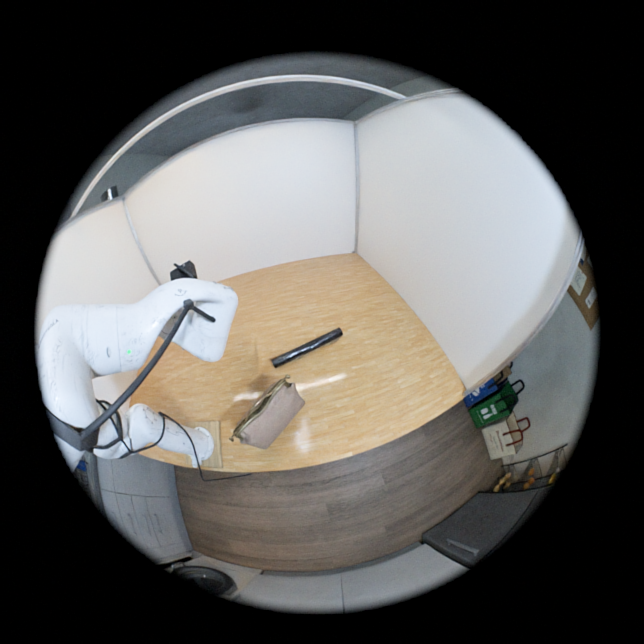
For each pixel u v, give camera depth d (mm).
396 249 742
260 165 594
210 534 370
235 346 686
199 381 573
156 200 461
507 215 140
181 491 606
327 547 425
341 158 640
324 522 594
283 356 593
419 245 570
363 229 998
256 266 1138
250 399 526
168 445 233
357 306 798
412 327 687
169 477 626
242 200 743
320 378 568
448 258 443
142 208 431
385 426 437
